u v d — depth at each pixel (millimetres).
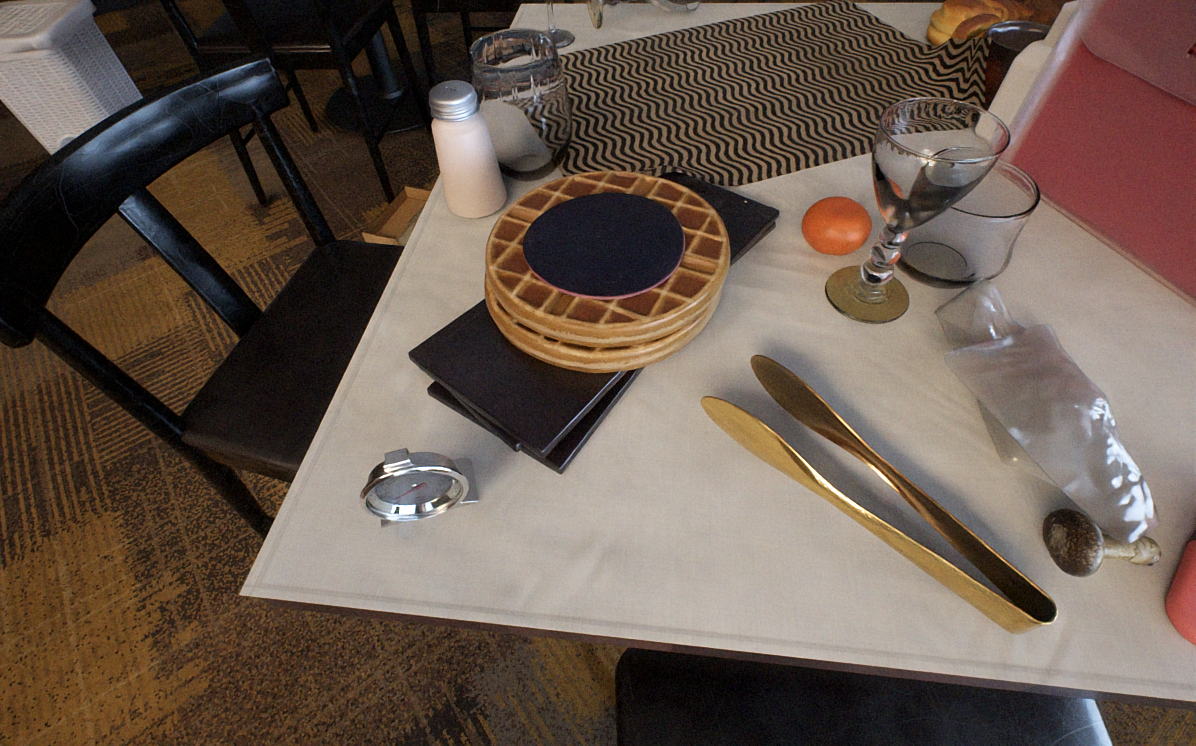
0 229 558
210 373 1407
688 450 375
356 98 1546
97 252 1716
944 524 326
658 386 408
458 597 324
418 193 1786
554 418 362
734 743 508
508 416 365
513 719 931
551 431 356
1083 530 299
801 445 374
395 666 987
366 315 852
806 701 526
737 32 748
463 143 474
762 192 540
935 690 527
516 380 382
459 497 343
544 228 416
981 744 500
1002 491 349
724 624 309
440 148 482
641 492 359
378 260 928
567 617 315
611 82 681
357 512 359
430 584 329
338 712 948
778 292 459
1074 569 302
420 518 348
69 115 1805
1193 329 418
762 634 306
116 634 1039
